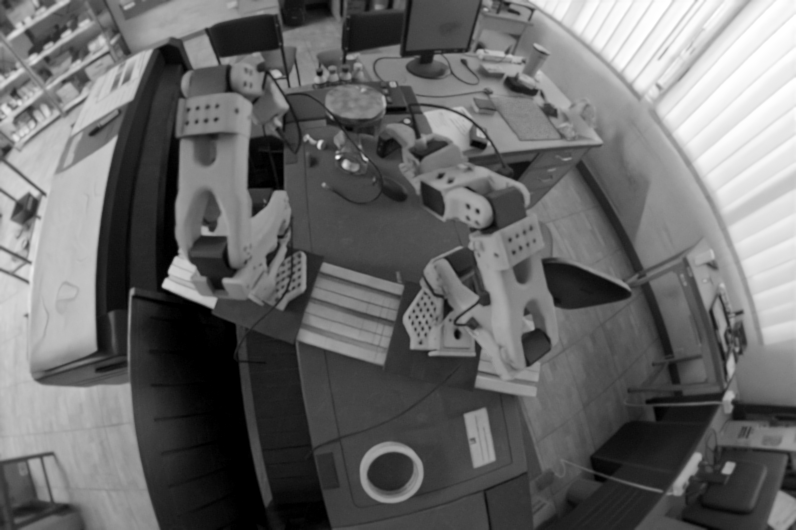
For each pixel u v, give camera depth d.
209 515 0.290
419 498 0.337
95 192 0.459
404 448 0.344
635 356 1.437
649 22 0.783
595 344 1.443
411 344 0.368
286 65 1.291
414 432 0.375
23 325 1.020
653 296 1.535
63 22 1.003
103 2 1.202
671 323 1.392
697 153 0.898
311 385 0.385
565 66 1.643
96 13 1.178
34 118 1.538
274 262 0.337
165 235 0.713
